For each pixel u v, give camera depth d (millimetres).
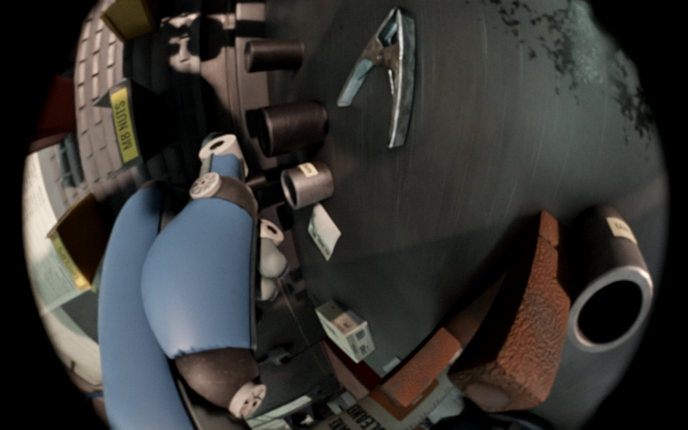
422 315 195
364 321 323
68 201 107
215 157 104
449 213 135
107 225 200
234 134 349
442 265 154
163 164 263
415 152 141
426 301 184
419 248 171
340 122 198
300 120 194
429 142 128
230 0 195
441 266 155
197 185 78
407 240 180
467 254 131
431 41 91
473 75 83
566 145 55
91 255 126
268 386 817
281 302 618
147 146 159
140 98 129
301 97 243
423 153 136
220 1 184
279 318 643
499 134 86
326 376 1256
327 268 381
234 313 51
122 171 126
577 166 52
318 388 1222
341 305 389
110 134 161
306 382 1091
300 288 613
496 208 103
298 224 431
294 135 197
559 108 51
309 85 218
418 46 100
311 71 204
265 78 317
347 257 293
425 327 197
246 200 87
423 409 110
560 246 53
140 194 61
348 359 623
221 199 74
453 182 124
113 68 106
